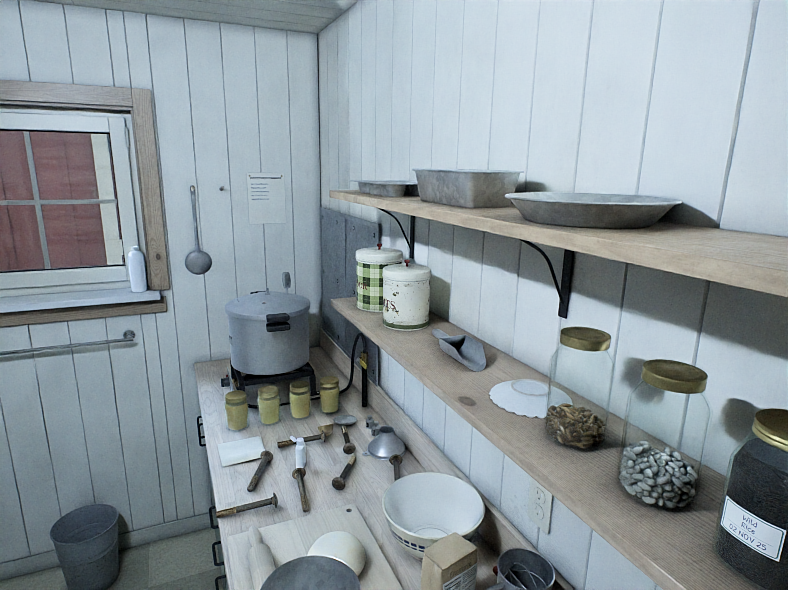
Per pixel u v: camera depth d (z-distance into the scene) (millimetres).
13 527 2246
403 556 1229
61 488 2288
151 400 2356
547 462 737
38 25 1874
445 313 1417
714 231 656
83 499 2338
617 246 559
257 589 1056
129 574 2313
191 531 2580
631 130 806
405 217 1600
